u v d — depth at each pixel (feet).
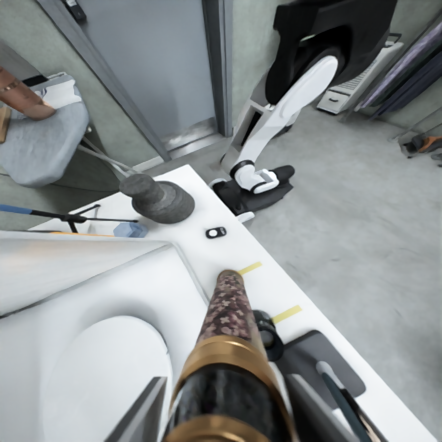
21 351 0.687
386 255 2.730
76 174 2.330
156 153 4.487
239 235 0.862
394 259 2.682
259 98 1.265
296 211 3.414
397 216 3.036
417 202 3.113
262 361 0.190
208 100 4.070
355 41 0.821
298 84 0.923
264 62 3.355
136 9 2.247
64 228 1.084
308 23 0.693
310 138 4.505
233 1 2.306
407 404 1.899
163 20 2.454
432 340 2.136
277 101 1.106
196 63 3.184
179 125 4.409
